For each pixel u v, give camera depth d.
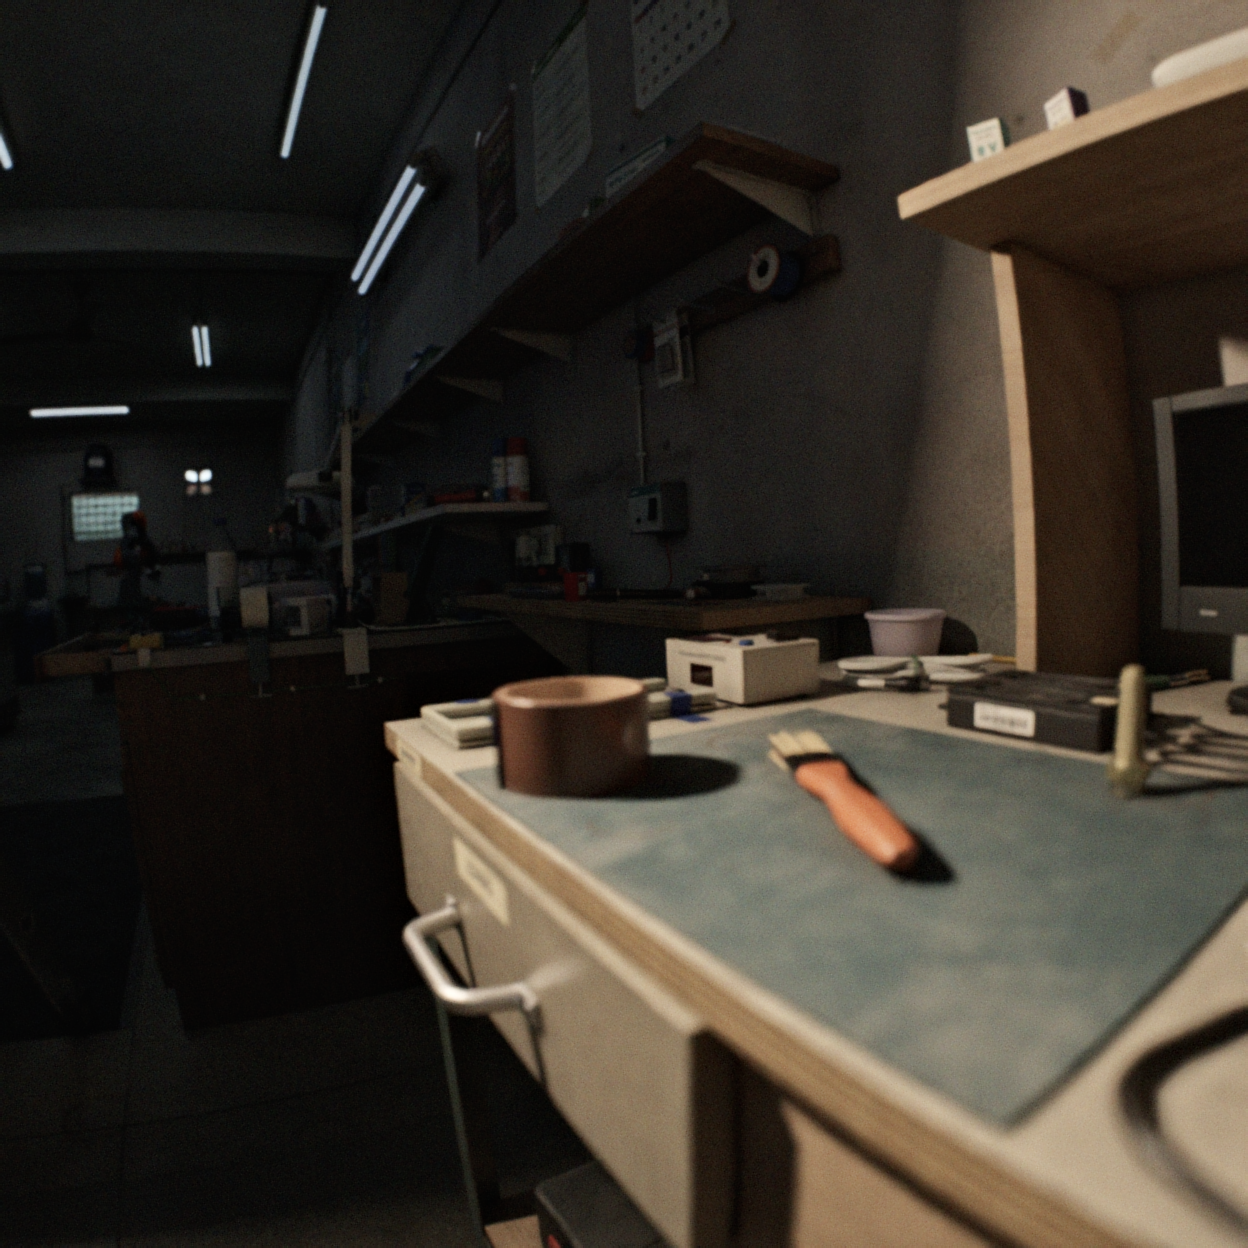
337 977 1.491
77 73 2.119
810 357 0.984
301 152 3.081
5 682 4.465
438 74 2.443
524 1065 1.292
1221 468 0.445
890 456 0.881
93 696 5.793
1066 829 0.279
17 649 6.609
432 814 0.450
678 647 0.666
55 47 1.933
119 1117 1.028
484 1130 0.619
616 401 1.450
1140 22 0.514
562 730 0.373
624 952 0.253
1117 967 0.175
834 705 0.581
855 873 0.264
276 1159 0.992
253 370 6.698
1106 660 0.578
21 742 3.975
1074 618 0.547
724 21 1.047
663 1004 0.222
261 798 1.417
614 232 1.063
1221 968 0.164
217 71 2.349
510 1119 1.135
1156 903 0.205
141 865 1.299
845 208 0.894
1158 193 0.393
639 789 0.387
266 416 8.774
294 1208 0.890
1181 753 0.359
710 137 0.793
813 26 0.887
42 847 2.290
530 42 1.713
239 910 1.392
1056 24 0.591
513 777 0.387
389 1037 1.374
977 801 0.327
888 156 0.820
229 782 1.386
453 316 2.325
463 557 2.343
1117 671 0.590
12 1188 0.795
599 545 1.550
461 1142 0.596
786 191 0.922
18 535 7.578
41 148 2.526
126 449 8.189
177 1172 0.924
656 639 1.382
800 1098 0.193
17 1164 0.850
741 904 0.247
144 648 1.292
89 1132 0.972
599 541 1.549
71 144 2.569
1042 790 0.331
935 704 0.557
